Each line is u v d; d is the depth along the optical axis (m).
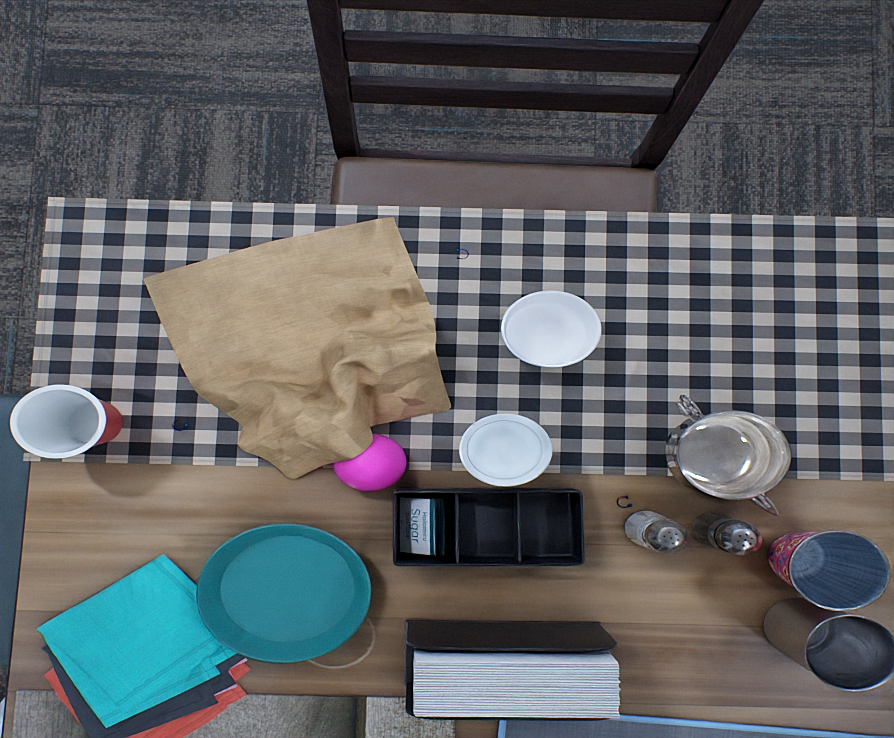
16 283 1.683
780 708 0.878
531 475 0.826
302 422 0.846
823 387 0.918
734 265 0.934
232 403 0.890
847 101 1.747
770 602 0.891
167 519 0.895
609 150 1.729
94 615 0.863
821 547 0.895
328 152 1.723
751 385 0.918
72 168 1.713
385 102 1.113
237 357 0.898
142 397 0.910
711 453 0.905
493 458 0.867
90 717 0.854
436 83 1.073
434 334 0.880
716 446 0.906
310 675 0.877
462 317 0.924
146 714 0.856
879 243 0.939
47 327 0.918
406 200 1.229
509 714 0.754
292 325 0.914
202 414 0.908
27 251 1.692
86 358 0.915
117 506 0.896
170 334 0.914
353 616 0.867
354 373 0.865
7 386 1.658
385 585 0.889
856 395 0.918
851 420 0.914
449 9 0.921
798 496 0.905
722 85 1.748
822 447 0.910
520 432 0.864
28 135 1.721
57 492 0.898
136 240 0.931
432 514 0.866
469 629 0.848
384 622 0.885
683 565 0.895
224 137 1.724
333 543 0.875
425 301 0.923
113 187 1.709
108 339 0.917
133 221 0.934
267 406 0.885
